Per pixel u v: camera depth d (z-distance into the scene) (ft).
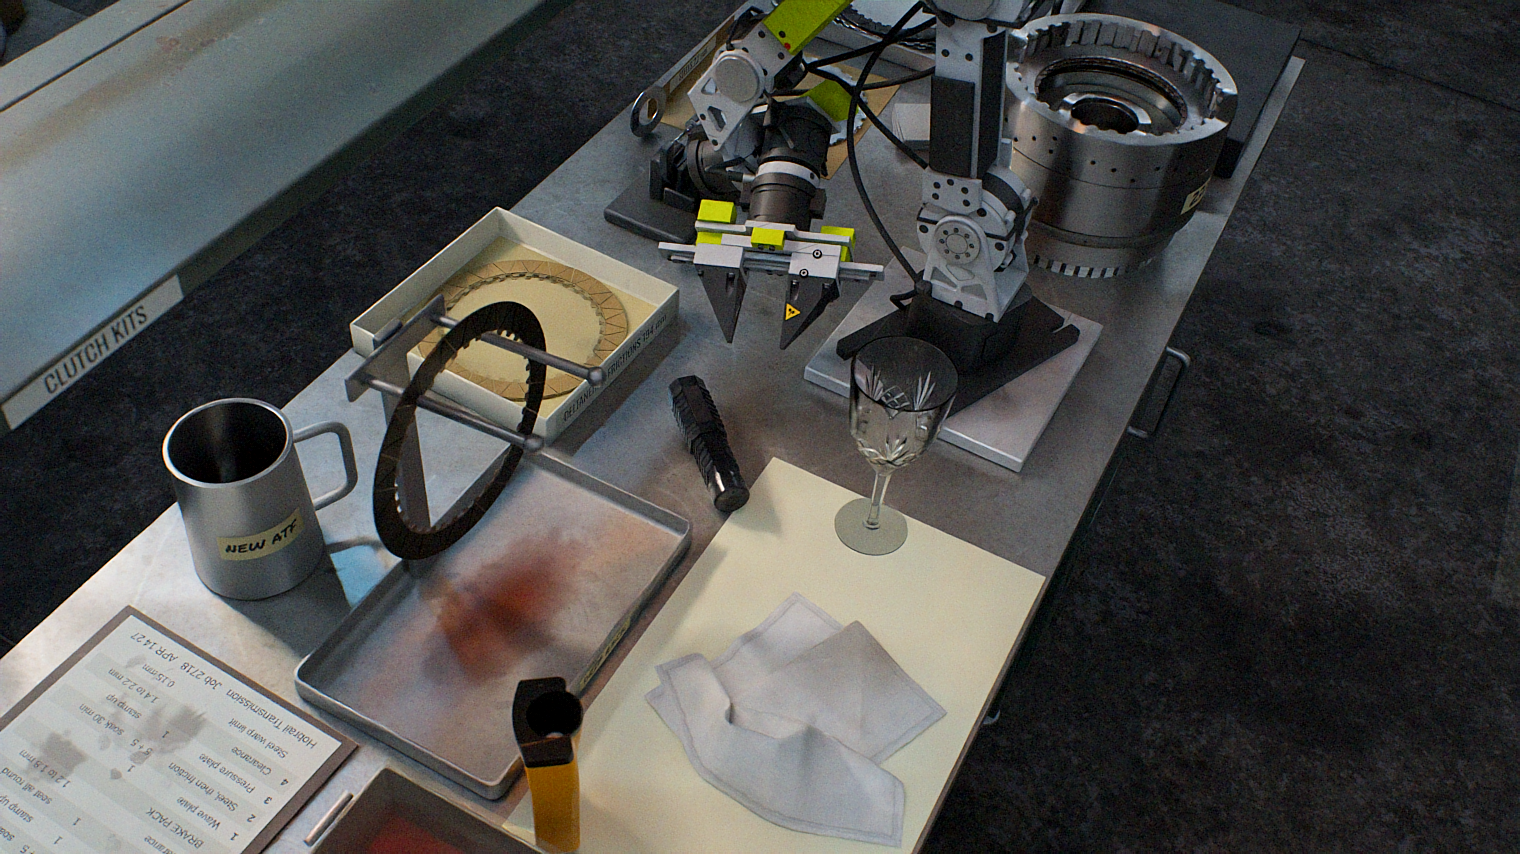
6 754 3.161
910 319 4.262
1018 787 6.699
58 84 2.608
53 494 7.393
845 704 3.445
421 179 9.537
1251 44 5.552
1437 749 7.063
